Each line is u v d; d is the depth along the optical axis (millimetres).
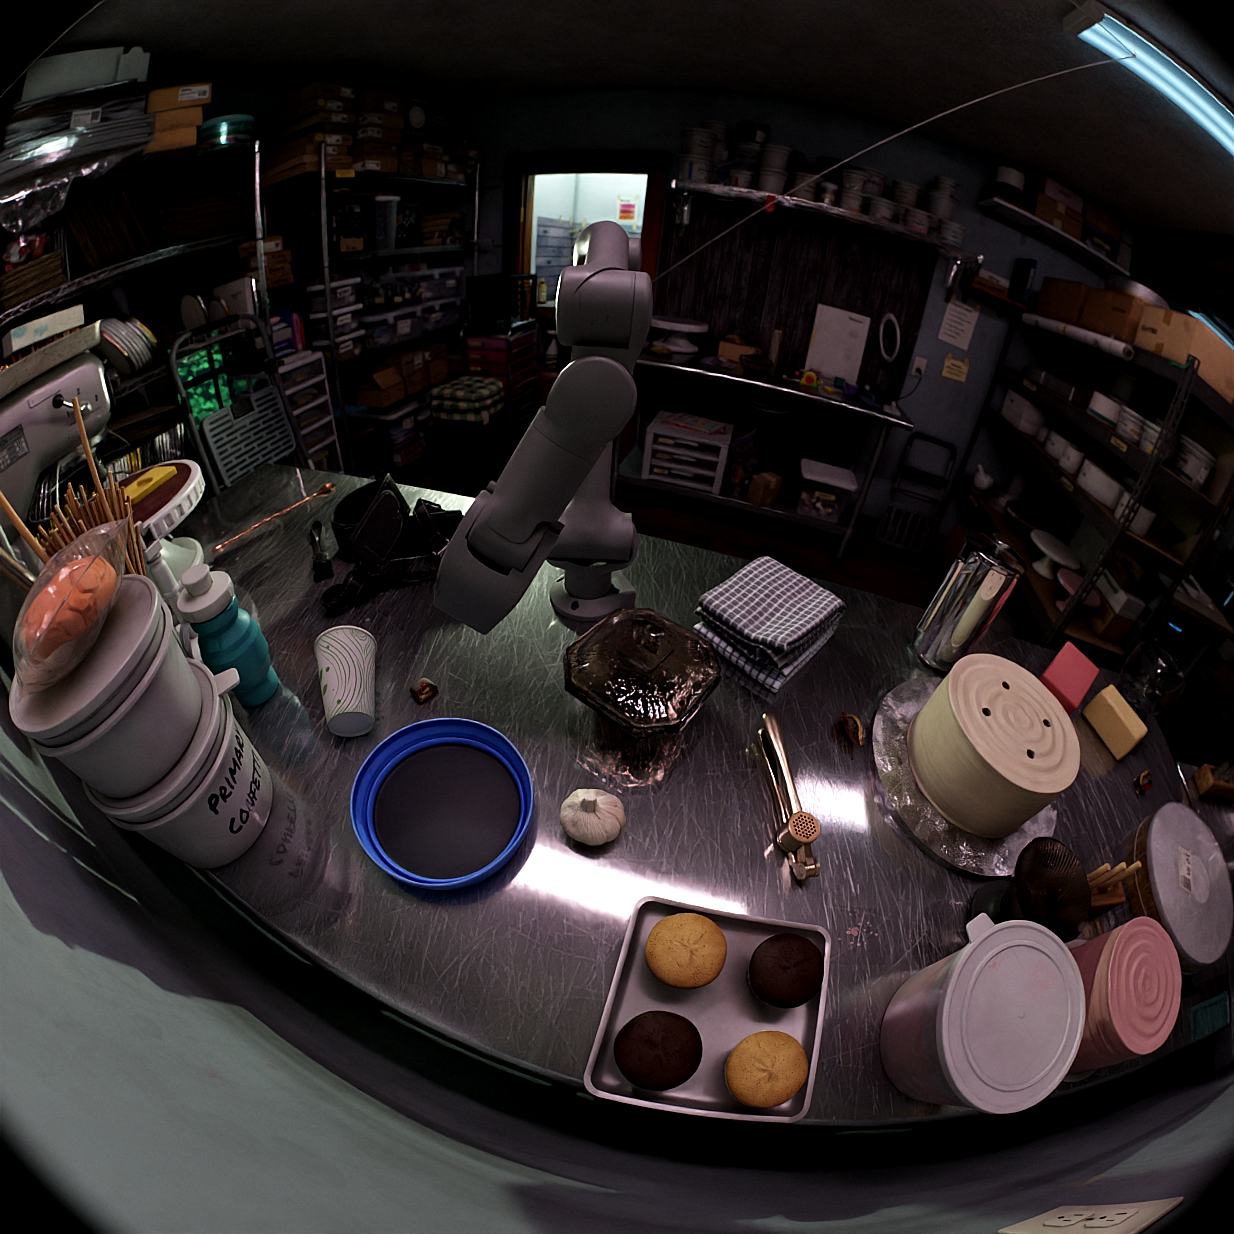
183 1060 107
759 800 473
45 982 58
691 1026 274
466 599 429
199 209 744
